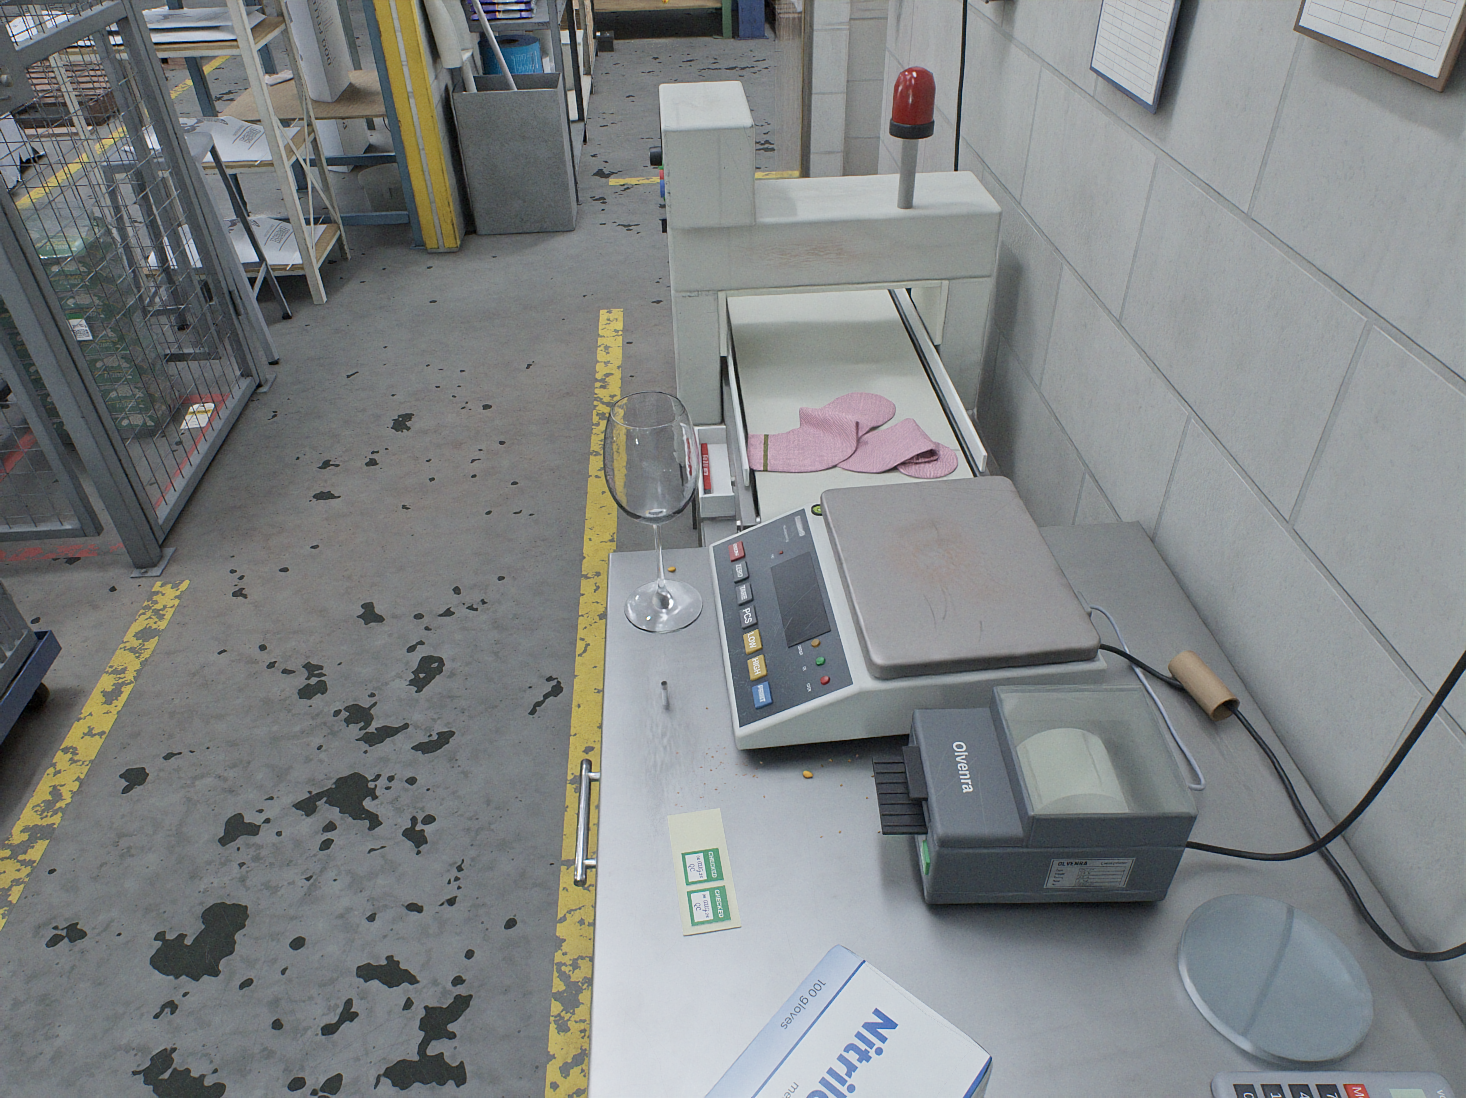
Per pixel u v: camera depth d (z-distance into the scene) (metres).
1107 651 0.989
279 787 1.953
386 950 1.681
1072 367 1.354
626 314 3.565
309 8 3.768
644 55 6.607
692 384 1.556
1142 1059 0.683
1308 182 0.833
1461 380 0.683
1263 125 0.891
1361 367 0.782
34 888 1.788
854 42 3.585
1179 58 1.028
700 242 1.420
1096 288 1.262
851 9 3.519
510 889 1.766
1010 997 0.718
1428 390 0.714
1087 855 0.730
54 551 2.556
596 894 0.791
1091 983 0.725
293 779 1.967
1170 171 1.060
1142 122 1.115
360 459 2.863
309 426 3.011
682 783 0.874
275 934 1.708
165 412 3.094
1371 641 0.790
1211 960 0.737
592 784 1.941
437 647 2.251
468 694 2.136
